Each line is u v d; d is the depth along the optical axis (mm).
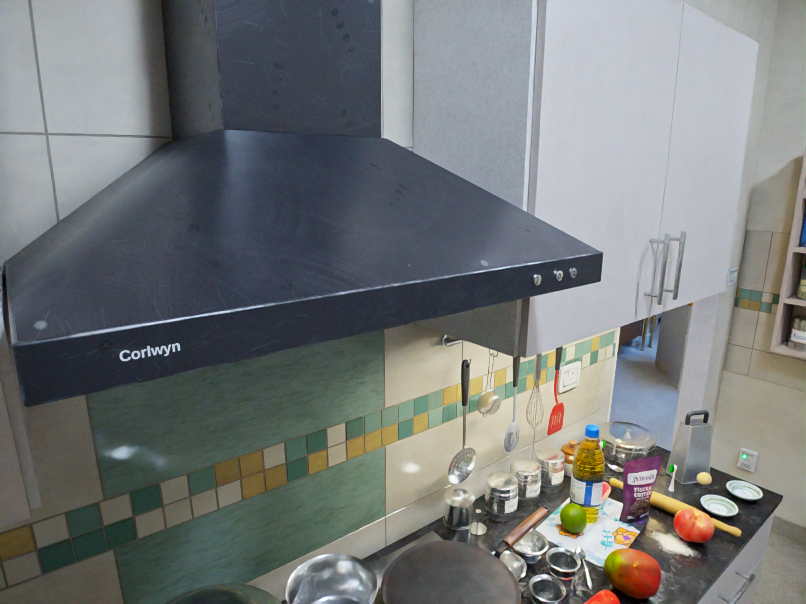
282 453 1068
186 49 704
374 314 538
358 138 753
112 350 387
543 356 1592
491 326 1018
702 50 1183
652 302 1262
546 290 719
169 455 918
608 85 972
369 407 1192
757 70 2244
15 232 714
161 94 796
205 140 622
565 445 1646
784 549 2472
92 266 419
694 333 2578
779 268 2421
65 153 733
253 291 467
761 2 2144
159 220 485
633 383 4568
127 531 896
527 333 963
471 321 1061
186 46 703
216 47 617
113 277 419
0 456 478
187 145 668
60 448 804
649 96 1072
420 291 572
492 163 953
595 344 1777
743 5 2037
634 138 1066
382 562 1148
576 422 1802
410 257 595
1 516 487
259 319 458
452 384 1355
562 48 868
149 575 937
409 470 1317
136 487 892
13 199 705
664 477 1615
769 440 2570
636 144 1075
